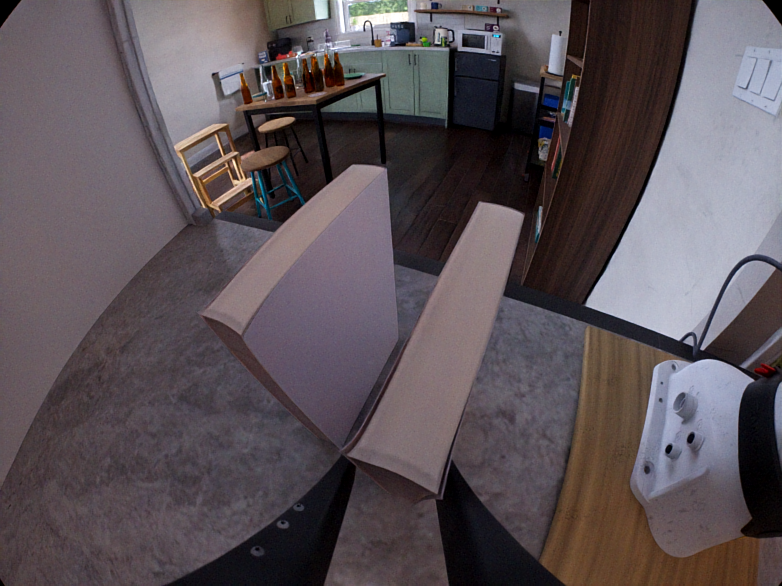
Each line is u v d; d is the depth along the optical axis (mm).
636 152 629
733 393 128
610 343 278
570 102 1008
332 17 2716
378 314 235
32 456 187
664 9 270
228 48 2569
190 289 384
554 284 1152
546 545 170
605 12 379
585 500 184
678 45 320
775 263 107
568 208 890
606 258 941
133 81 257
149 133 343
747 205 231
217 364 303
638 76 465
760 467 66
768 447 66
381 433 76
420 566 177
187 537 181
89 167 271
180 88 2322
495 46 2143
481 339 92
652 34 347
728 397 130
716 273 324
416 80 2624
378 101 1933
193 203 473
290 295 123
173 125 2491
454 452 238
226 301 109
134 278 415
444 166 2279
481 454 234
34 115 143
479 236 124
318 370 167
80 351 317
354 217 154
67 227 267
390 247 215
